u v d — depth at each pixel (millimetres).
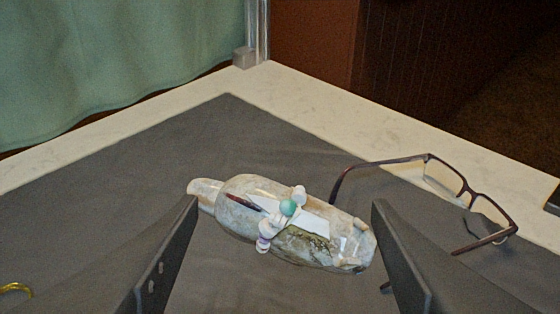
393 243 130
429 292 100
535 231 481
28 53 531
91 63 608
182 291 410
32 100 556
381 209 153
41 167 547
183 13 667
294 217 141
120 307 92
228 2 739
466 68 2319
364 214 494
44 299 92
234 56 760
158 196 510
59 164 552
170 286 126
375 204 158
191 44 704
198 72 740
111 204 498
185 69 710
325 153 581
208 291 411
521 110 2483
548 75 2827
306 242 144
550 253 456
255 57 767
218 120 636
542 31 3405
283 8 1476
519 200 519
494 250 457
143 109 656
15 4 501
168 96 687
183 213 145
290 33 1502
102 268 106
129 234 463
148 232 127
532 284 426
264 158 569
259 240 141
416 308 106
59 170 542
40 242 452
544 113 2464
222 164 558
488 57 2554
